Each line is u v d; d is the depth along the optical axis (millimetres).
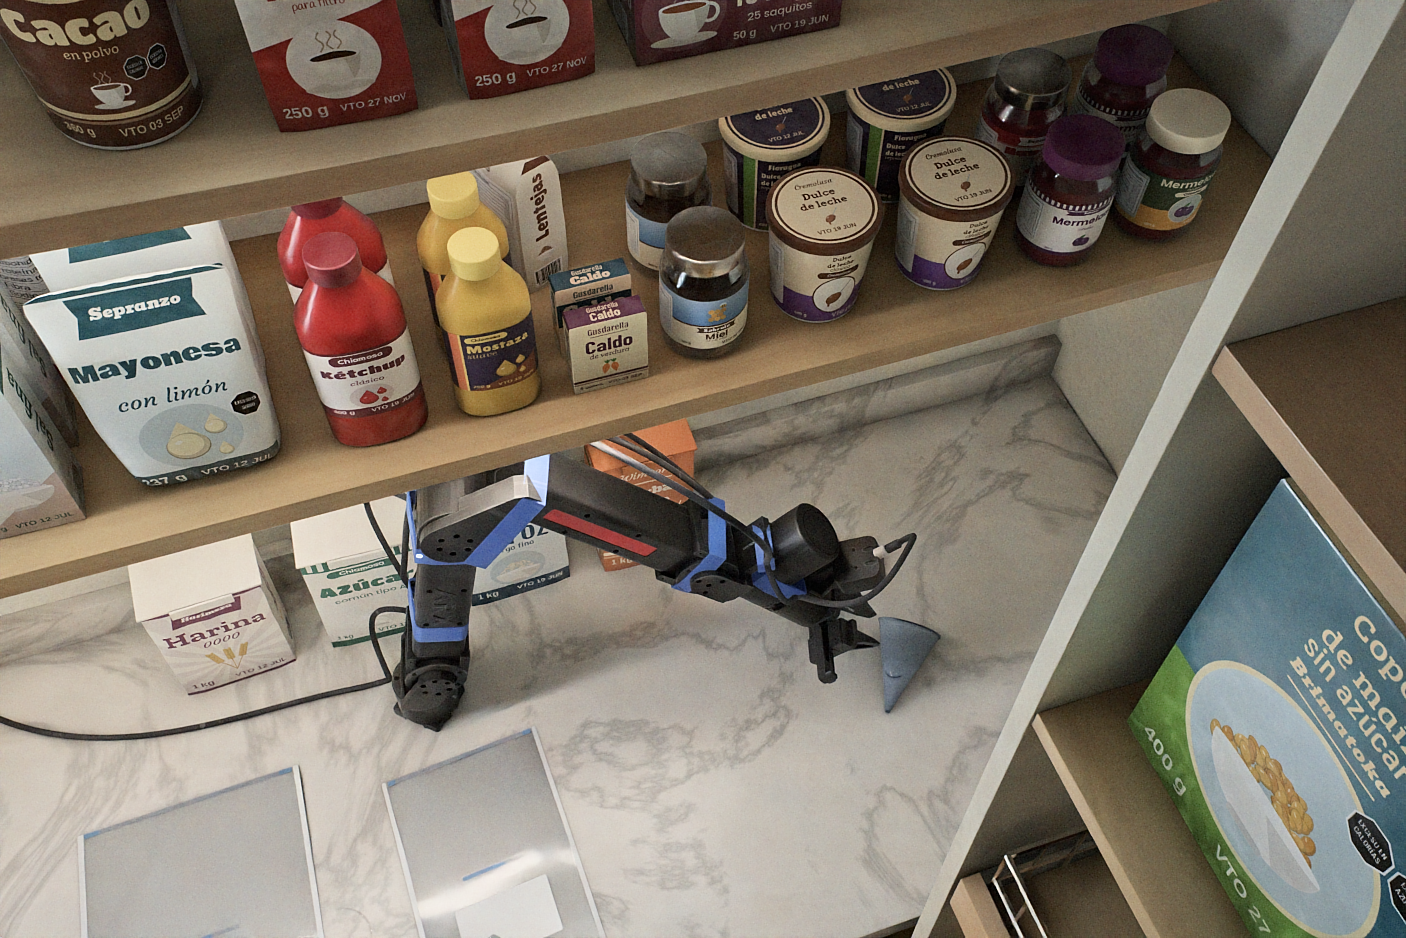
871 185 1062
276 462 1008
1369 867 661
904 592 1529
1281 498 646
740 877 1334
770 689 1453
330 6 728
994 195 1057
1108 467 1641
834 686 1457
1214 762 769
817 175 1067
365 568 1368
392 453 1016
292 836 1351
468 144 785
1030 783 973
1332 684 648
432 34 837
